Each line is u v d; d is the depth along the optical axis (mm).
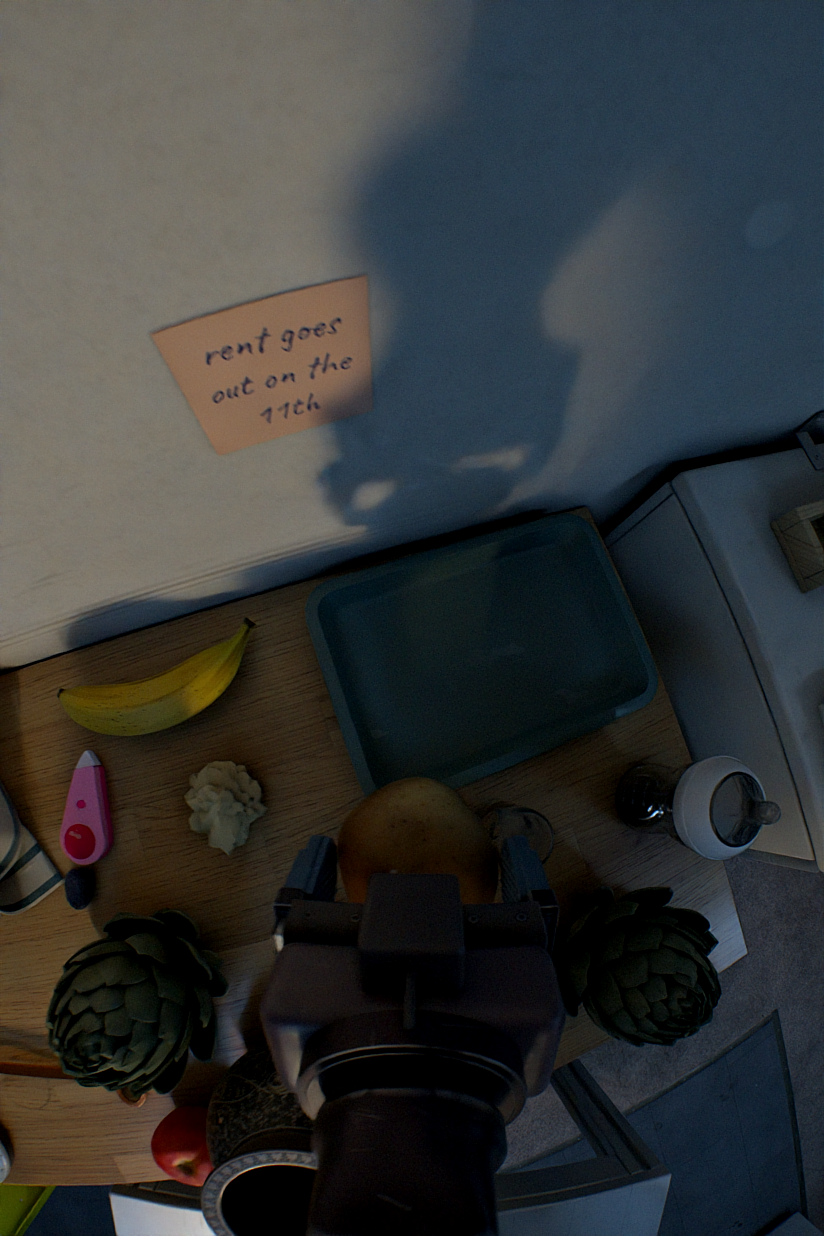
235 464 221
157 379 154
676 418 322
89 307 115
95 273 106
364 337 171
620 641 395
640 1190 282
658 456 386
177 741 346
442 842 206
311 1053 108
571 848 358
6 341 111
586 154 114
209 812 307
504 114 98
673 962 239
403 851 205
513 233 141
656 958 246
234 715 357
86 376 138
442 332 182
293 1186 217
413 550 420
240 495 248
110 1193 235
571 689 390
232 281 128
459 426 255
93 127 70
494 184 120
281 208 110
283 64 72
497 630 396
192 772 341
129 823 324
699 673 429
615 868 357
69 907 299
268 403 187
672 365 251
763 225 151
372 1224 63
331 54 73
